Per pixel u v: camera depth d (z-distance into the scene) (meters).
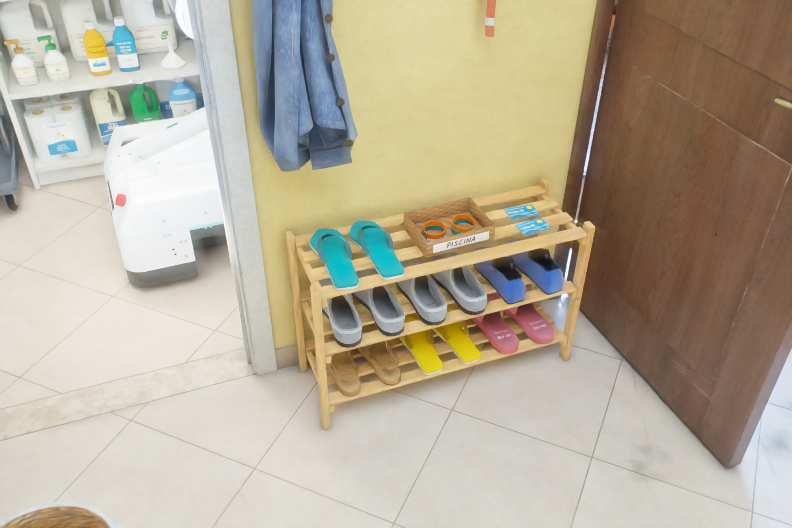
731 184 1.786
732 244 1.829
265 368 2.302
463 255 1.993
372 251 1.978
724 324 1.920
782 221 1.679
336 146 1.814
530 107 2.108
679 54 1.846
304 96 1.651
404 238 2.050
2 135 2.973
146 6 3.049
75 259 2.744
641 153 2.057
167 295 2.595
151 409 2.204
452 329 2.309
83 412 2.194
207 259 2.752
